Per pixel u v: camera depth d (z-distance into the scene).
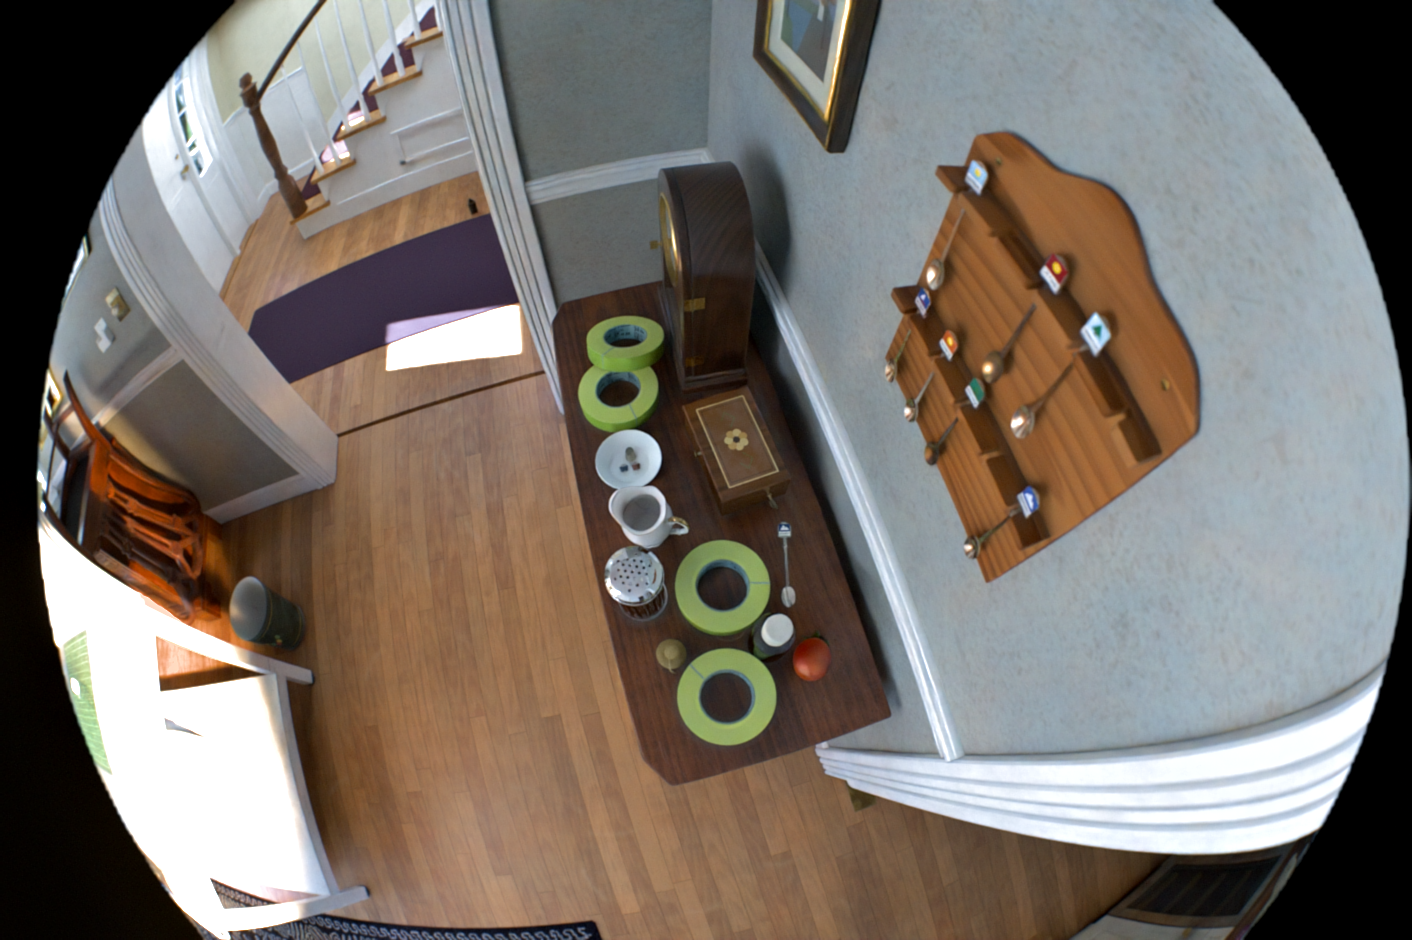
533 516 1.710
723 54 0.808
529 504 1.726
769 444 0.888
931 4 0.307
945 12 0.299
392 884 1.174
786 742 0.774
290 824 1.017
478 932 1.145
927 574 0.651
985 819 0.648
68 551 0.368
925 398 0.544
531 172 1.020
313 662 1.452
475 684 1.485
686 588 0.835
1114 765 0.317
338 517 1.669
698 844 1.335
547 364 1.605
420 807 1.307
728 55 0.787
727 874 1.298
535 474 1.769
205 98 1.288
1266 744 0.162
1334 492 0.131
